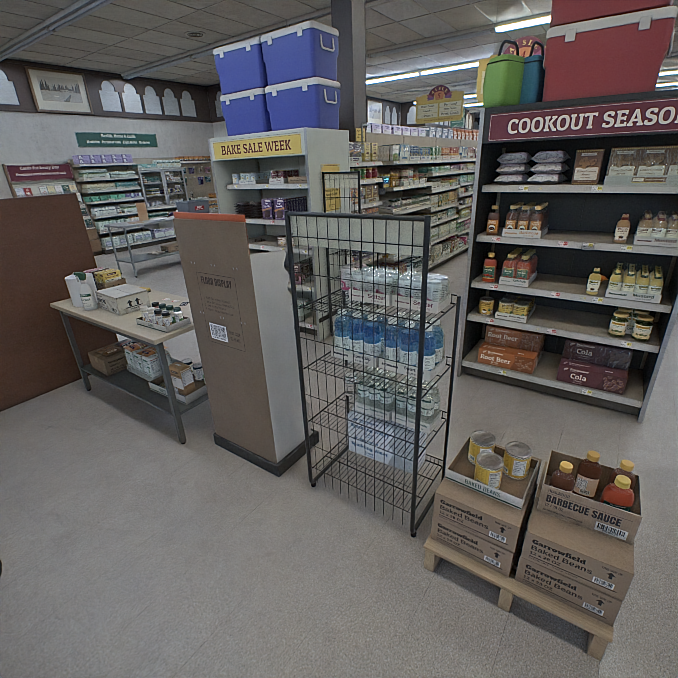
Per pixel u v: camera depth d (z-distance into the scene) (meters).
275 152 3.448
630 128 2.080
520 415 2.700
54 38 6.294
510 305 2.852
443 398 2.934
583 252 2.843
